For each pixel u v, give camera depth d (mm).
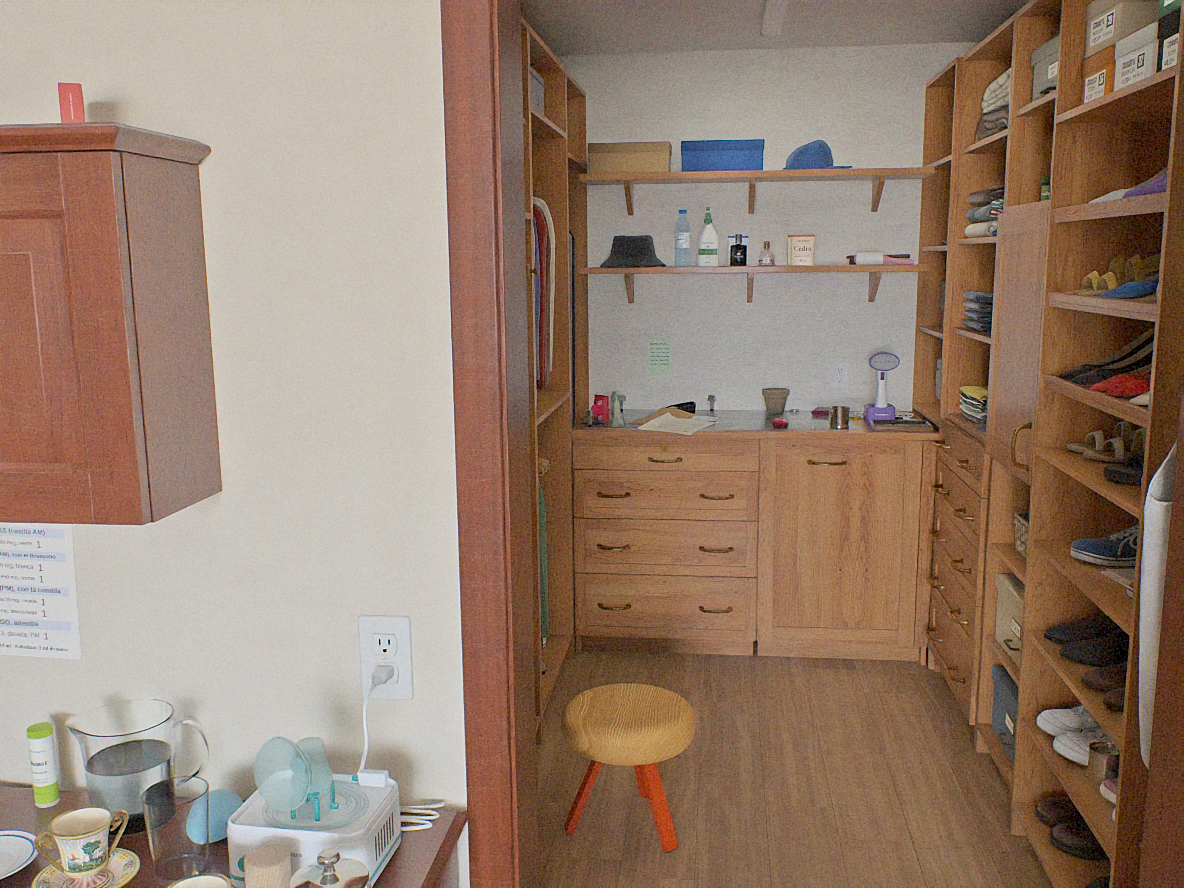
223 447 1373
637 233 4408
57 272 1164
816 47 4200
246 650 1420
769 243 4163
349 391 1340
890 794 3071
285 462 1367
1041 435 2659
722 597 4075
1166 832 1393
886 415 4046
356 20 1259
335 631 1400
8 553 1435
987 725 3291
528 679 1486
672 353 4478
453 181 1264
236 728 1442
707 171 4104
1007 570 3216
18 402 1190
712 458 3978
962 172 3659
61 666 1457
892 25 3817
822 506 3968
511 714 1391
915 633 4003
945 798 3045
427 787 1423
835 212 4301
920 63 4165
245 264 1327
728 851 2785
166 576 1415
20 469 1204
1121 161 2526
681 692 3808
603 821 2939
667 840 2775
